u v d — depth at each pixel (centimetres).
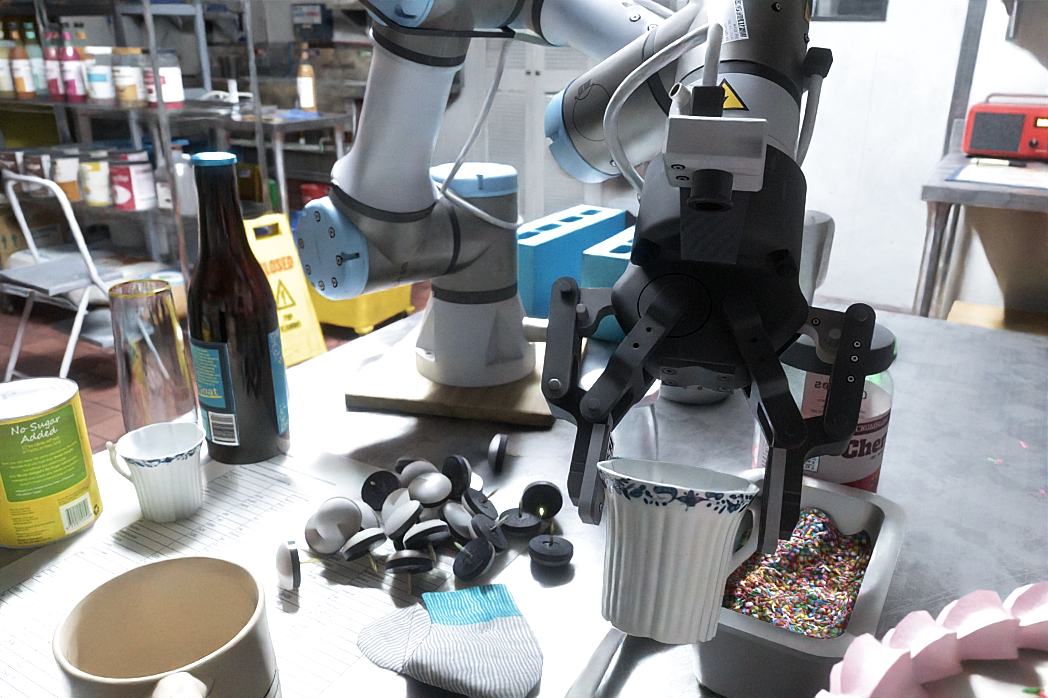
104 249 423.0
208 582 41.6
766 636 41.3
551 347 35.9
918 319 107.5
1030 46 242.9
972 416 80.3
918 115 281.7
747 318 34.0
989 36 247.3
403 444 74.3
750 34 39.0
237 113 315.9
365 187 67.9
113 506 64.4
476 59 549.9
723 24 39.7
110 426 278.5
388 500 61.4
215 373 67.1
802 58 40.4
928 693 20.3
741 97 37.5
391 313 359.8
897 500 65.8
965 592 55.0
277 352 69.6
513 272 83.0
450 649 46.8
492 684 45.4
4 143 436.8
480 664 46.5
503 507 64.6
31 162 347.1
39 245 400.9
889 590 55.1
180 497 61.9
